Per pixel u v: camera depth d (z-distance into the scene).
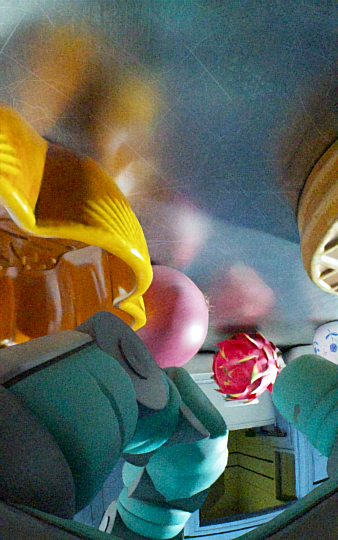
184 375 0.074
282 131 0.115
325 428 0.068
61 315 0.210
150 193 0.152
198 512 1.610
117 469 1.722
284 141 0.120
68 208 0.084
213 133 0.117
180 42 0.078
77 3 0.060
